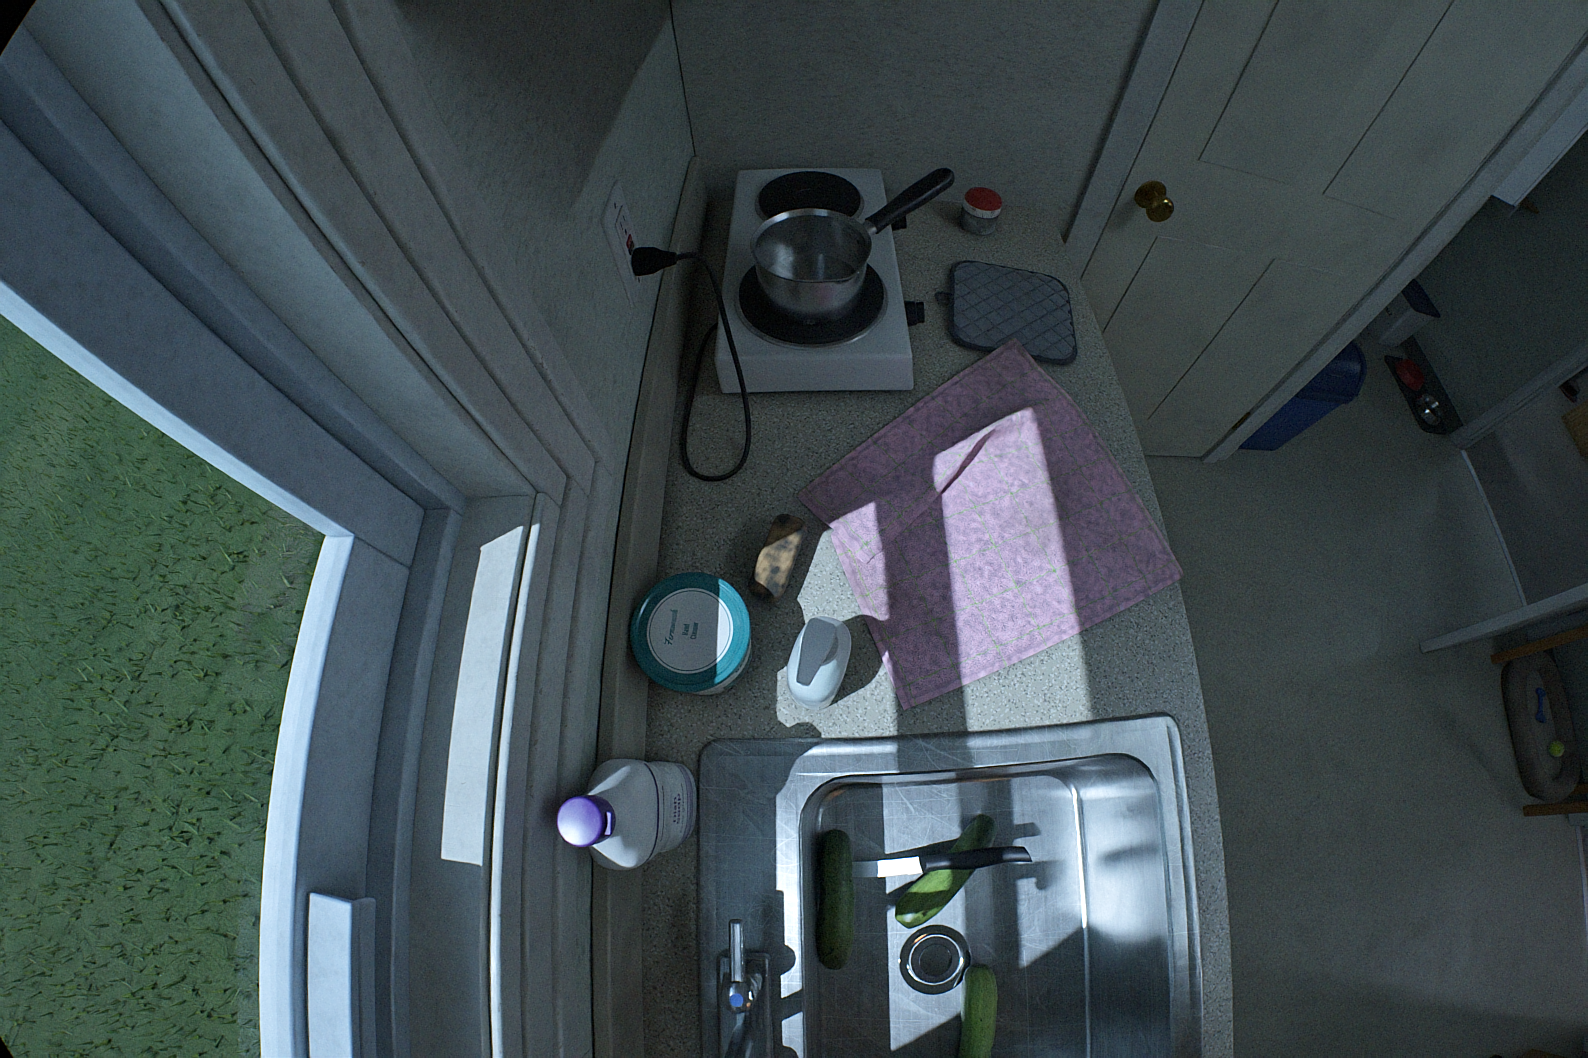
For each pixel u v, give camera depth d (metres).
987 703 0.536
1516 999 0.888
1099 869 0.579
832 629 0.398
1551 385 1.298
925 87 0.698
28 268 0.076
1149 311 1.113
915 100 0.719
